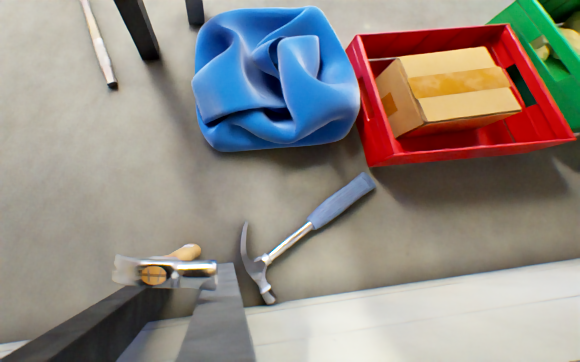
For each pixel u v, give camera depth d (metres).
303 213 0.613
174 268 0.279
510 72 0.699
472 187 0.636
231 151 0.650
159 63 0.757
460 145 0.666
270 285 0.546
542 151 0.669
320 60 0.738
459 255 0.583
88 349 0.236
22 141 0.672
